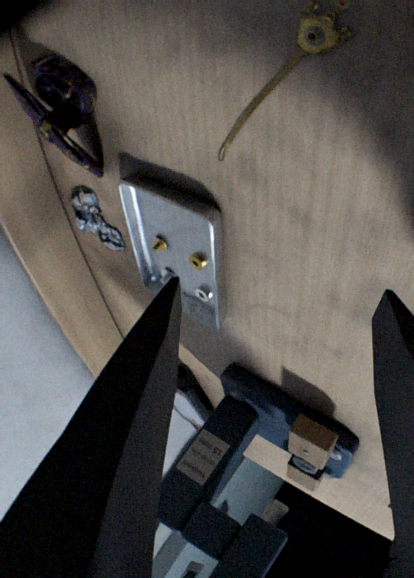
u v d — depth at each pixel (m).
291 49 0.137
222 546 0.376
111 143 0.241
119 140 0.235
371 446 0.411
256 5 0.122
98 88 0.198
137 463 0.059
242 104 0.174
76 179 0.300
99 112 0.218
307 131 0.172
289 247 0.247
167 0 0.129
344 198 0.196
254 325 0.344
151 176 0.253
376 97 0.142
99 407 0.054
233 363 0.428
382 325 0.085
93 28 0.154
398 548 0.084
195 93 0.178
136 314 0.470
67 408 0.548
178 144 0.216
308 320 0.299
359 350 0.295
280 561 2.547
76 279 0.425
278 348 0.354
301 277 0.264
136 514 0.060
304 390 0.391
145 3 0.133
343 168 0.181
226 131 0.193
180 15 0.136
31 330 0.416
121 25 0.149
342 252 0.228
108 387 0.057
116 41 0.160
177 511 0.387
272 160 0.197
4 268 0.336
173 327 0.073
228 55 0.151
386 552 5.058
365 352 0.293
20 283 0.367
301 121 0.169
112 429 0.052
